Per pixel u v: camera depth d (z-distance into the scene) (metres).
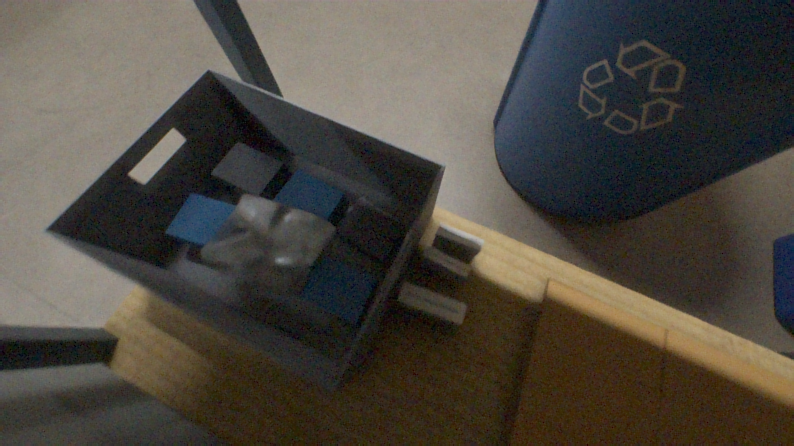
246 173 0.487
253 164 0.494
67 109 0.882
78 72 0.938
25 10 1.040
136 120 0.873
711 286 0.727
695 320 0.483
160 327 0.459
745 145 0.438
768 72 0.332
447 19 1.079
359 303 0.433
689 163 0.488
